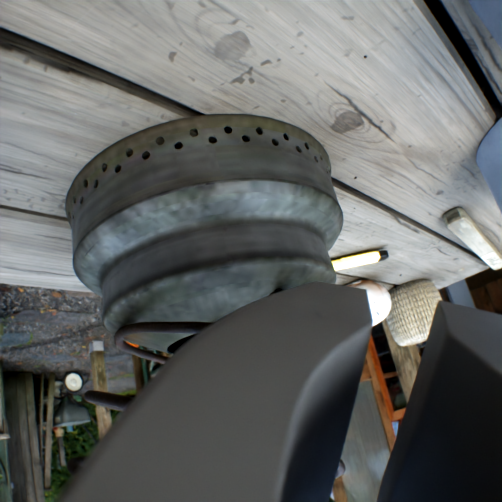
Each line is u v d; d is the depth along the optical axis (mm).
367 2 137
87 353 3943
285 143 188
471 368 59
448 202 317
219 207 170
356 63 165
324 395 58
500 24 120
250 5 131
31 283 288
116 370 5025
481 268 554
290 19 139
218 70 154
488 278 3150
